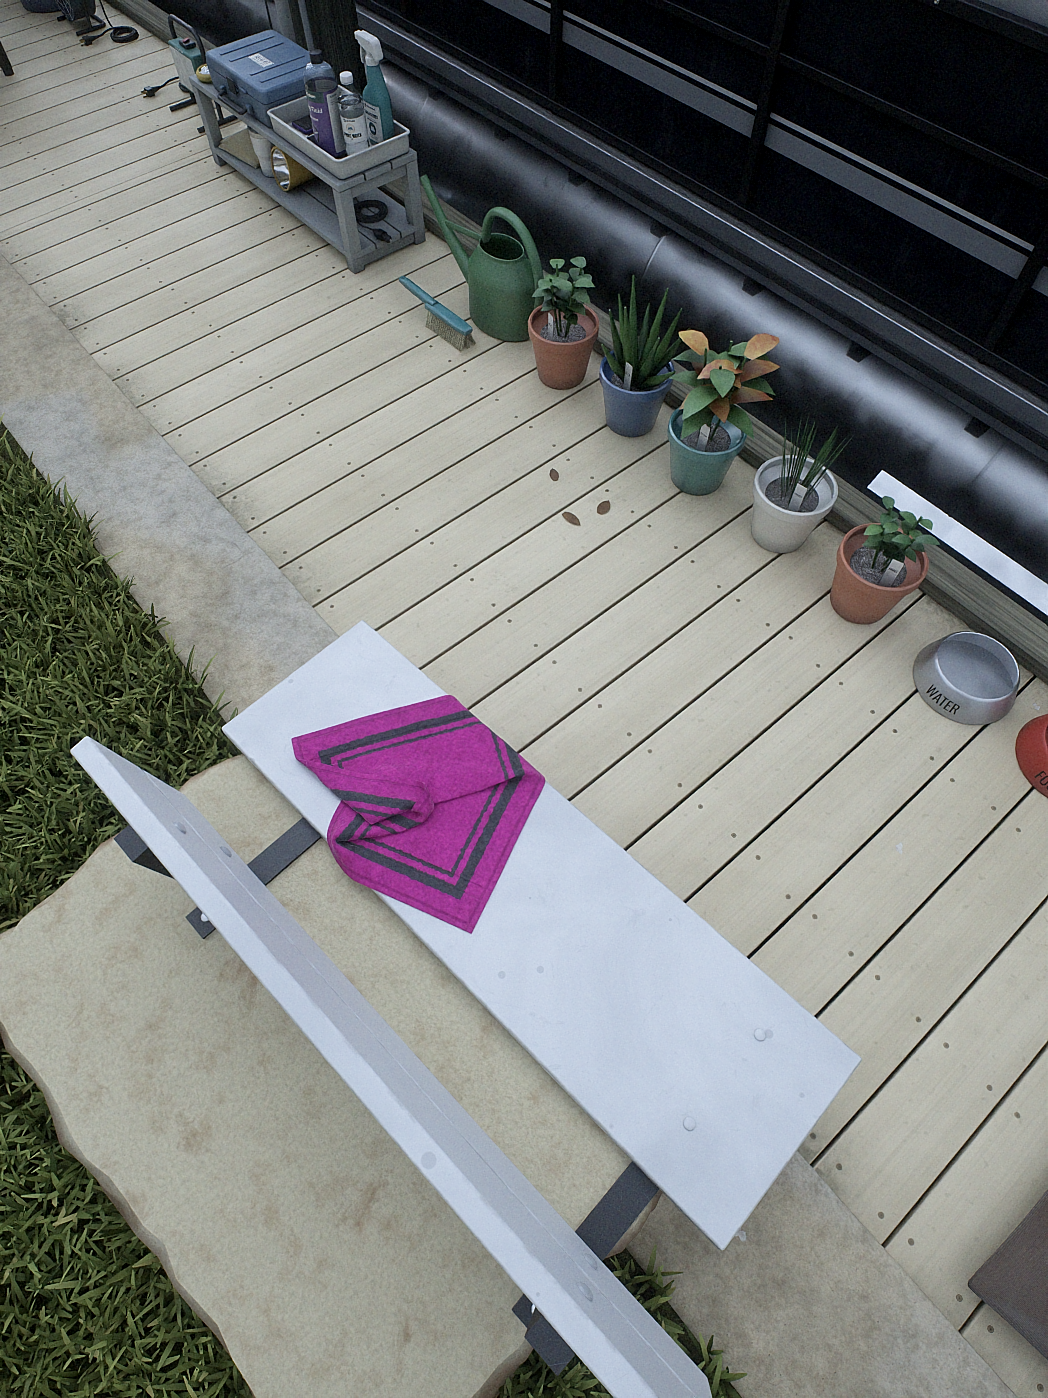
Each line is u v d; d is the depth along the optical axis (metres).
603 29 2.419
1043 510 2.265
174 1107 1.060
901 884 1.426
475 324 2.178
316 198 2.397
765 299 2.645
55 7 3.184
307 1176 1.020
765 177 2.294
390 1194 1.011
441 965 1.148
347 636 1.388
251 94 2.196
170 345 2.156
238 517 1.854
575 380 2.036
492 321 2.116
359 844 1.202
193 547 1.762
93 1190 1.097
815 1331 1.082
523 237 1.921
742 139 2.280
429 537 1.821
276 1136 1.043
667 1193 0.984
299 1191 1.012
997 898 1.412
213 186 2.538
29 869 1.325
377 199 2.388
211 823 1.255
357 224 2.325
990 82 1.744
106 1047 1.096
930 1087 1.265
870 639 1.690
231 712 1.558
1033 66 1.667
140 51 3.009
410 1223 0.995
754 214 2.365
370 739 1.288
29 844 1.337
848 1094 1.262
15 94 2.858
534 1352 1.041
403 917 1.152
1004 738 1.565
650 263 2.863
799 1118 1.023
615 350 1.803
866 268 2.217
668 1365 0.786
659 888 1.170
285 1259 0.977
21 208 2.491
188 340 2.165
